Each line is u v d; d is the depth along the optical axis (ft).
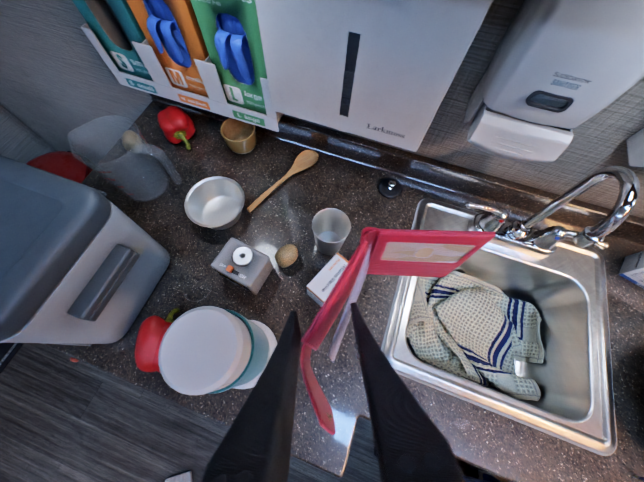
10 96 3.640
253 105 1.899
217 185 2.028
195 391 0.925
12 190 1.223
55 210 1.188
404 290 1.825
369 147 2.101
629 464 1.494
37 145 4.545
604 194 1.831
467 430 1.539
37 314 1.123
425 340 2.119
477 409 1.580
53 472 3.795
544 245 1.845
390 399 0.320
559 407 1.726
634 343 1.740
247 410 0.338
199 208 2.018
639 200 1.783
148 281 1.725
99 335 1.494
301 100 1.547
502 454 1.499
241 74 1.645
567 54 1.004
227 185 2.022
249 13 1.370
